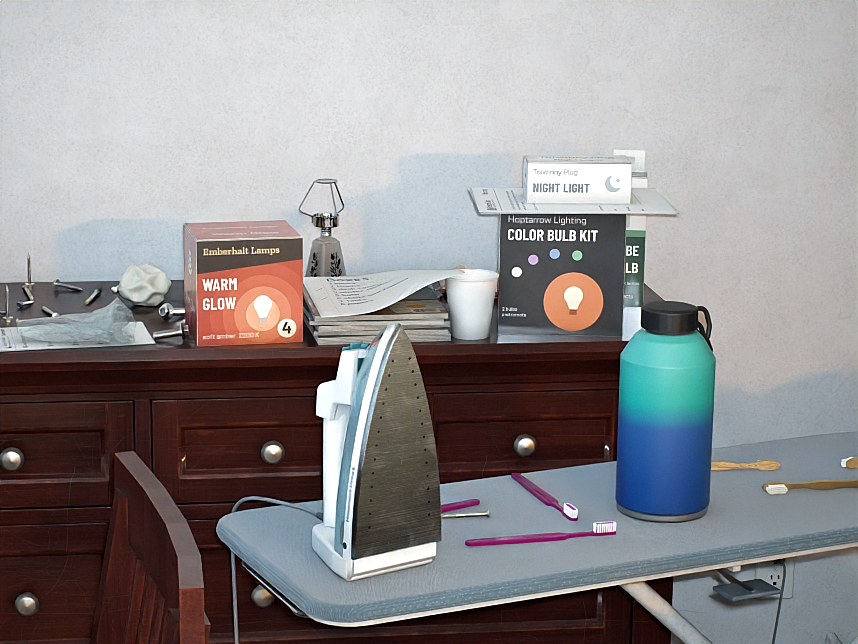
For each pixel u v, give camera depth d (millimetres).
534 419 3049
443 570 2372
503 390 3026
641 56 3420
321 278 3194
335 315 2944
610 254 2999
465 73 3386
